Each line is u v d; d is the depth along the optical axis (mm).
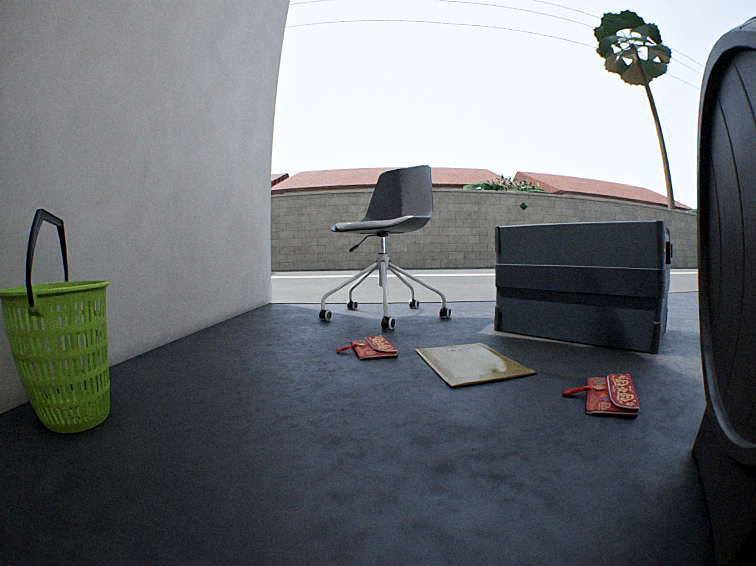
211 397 650
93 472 289
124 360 815
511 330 1227
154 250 1009
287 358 979
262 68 1841
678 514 183
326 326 1462
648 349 780
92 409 408
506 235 1224
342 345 1140
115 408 508
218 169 1465
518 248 1185
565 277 1031
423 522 307
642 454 336
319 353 1041
